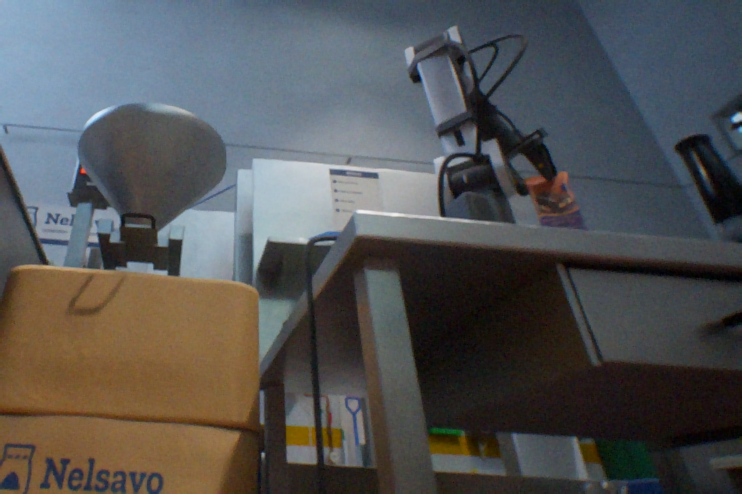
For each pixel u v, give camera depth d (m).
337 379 1.042
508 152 1.055
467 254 0.570
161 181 0.923
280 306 1.253
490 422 0.834
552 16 7.785
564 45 7.408
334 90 6.435
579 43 7.469
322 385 1.088
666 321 0.547
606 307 0.550
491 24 7.524
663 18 6.539
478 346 0.707
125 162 0.920
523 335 0.618
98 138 0.939
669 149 6.300
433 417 0.810
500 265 0.589
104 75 6.202
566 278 0.566
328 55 6.796
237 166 5.623
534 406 0.727
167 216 0.948
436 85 0.823
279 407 1.070
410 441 0.475
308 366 0.971
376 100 6.407
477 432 4.195
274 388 1.090
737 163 5.504
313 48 6.846
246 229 1.516
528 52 7.237
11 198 1.091
